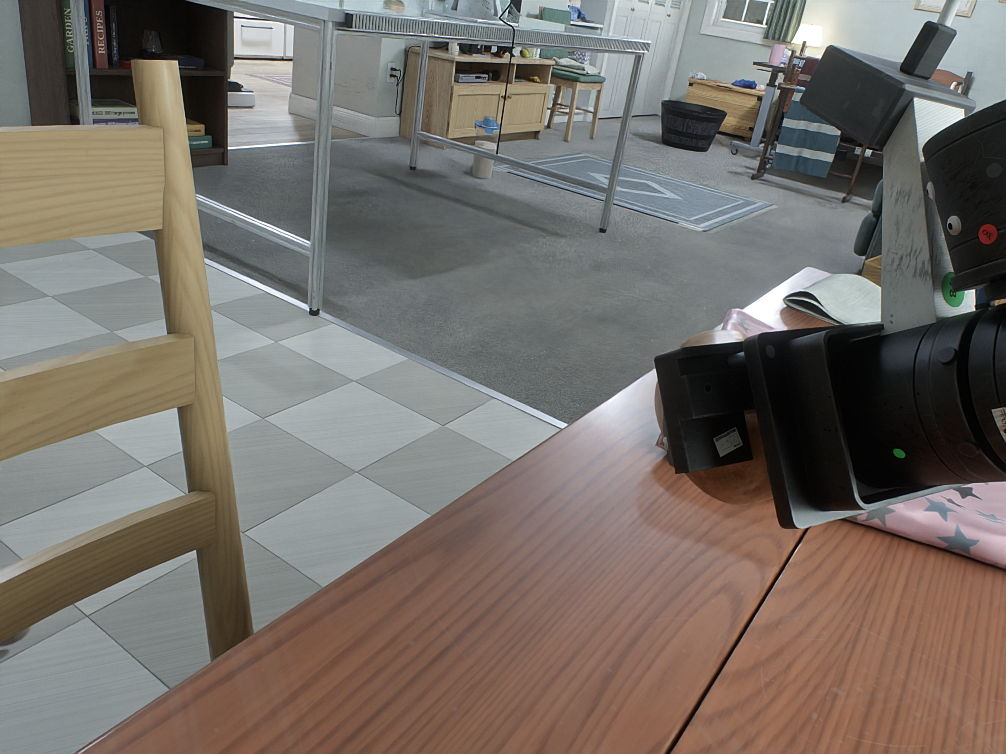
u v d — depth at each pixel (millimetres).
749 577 407
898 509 456
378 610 347
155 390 547
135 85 500
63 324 2160
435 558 383
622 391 581
